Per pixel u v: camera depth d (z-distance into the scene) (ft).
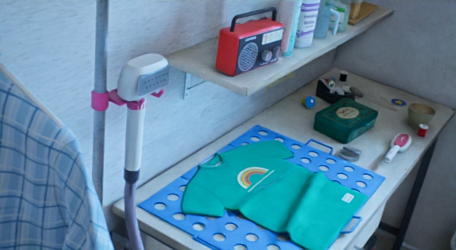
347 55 8.492
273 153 6.117
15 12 3.544
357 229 5.209
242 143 6.269
